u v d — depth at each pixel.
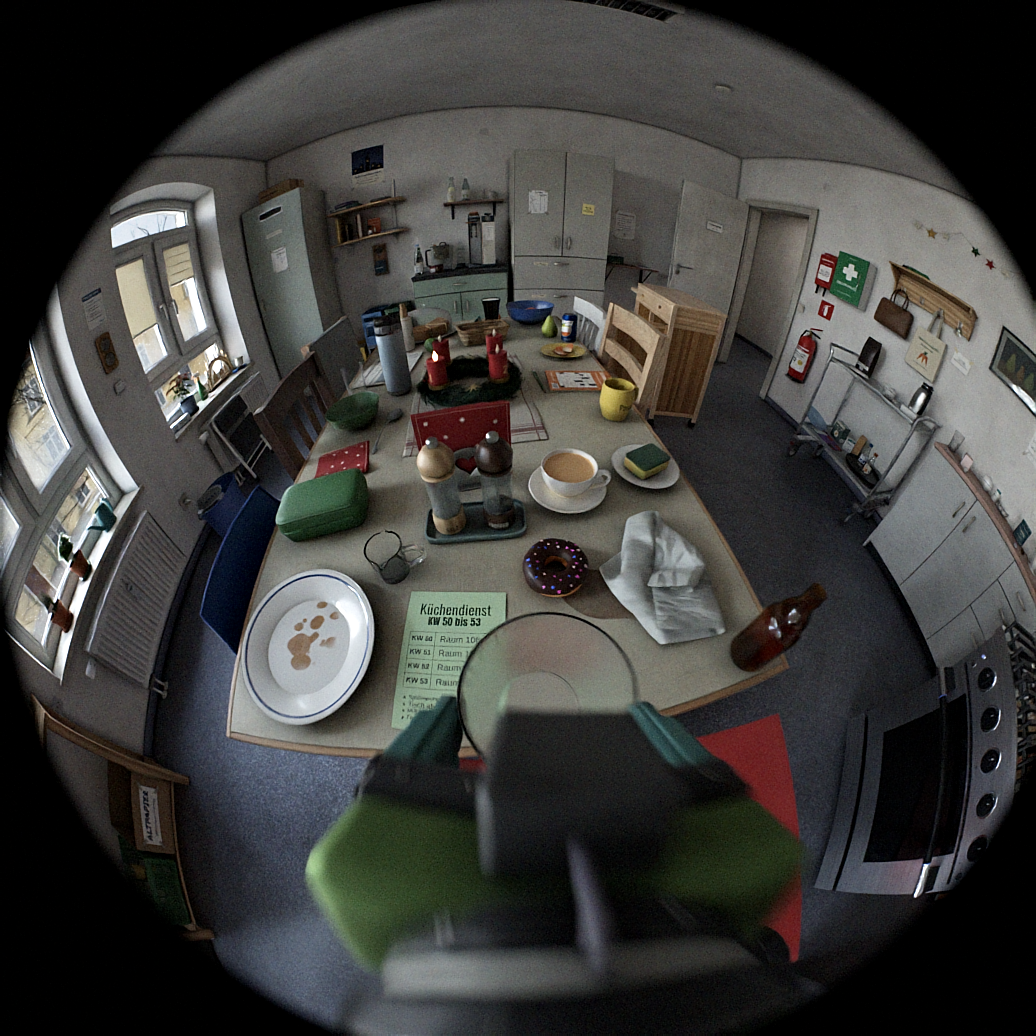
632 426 0.810
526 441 0.748
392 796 0.054
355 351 1.227
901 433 1.333
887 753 0.546
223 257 1.083
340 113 0.691
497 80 0.738
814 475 1.969
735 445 2.113
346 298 2.365
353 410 0.829
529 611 0.480
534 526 0.585
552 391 0.916
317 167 1.205
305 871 0.520
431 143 1.380
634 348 1.799
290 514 0.506
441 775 0.067
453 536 0.560
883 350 1.277
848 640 1.136
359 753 0.328
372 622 0.429
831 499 1.805
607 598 0.496
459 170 1.667
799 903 0.163
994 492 0.622
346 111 0.696
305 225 1.401
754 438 2.208
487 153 1.572
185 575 1.199
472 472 0.627
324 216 1.618
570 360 1.092
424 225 2.031
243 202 0.963
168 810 0.370
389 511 0.601
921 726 0.452
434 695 0.391
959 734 0.270
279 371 2.257
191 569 1.260
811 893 0.411
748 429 2.290
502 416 0.558
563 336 1.210
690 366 1.851
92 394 0.404
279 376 2.296
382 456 0.714
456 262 2.390
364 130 1.064
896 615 1.186
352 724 0.352
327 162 1.205
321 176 1.301
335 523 0.535
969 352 0.565
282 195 1.077
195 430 1.305
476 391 0.789
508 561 0.536
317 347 0.930
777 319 3.476
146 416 0.847
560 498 0.621
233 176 0.664
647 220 2.227
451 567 0.525
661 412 2.118
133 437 0.769
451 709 0.131
